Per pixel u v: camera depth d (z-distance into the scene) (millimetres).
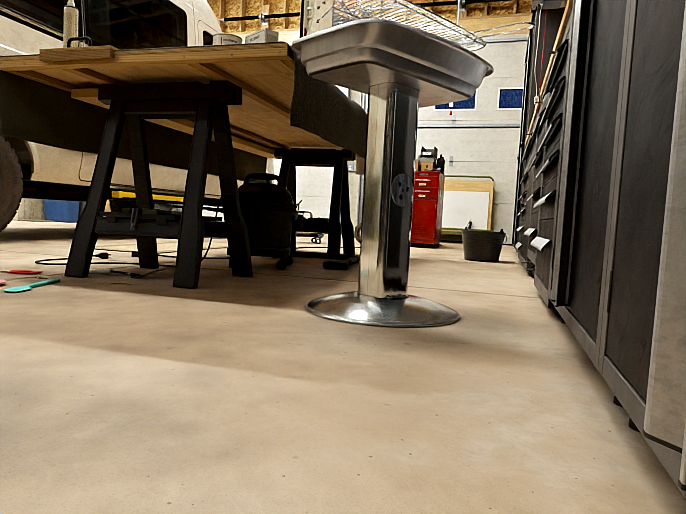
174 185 4817
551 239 1591
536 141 2732
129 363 883
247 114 2618
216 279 2045
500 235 3783
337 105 1958
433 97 1550
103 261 2502
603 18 949
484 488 523
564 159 1166
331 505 478
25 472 509
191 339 1069
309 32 1323
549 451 618
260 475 526
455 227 7503
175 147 2995
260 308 1462
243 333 1146
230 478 517
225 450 578
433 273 2736
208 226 2154
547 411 753
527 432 672
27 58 1814
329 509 471
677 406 399
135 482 501
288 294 1749
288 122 2784
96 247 3258
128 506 460
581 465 585
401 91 1417
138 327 1153
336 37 1266
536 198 2425
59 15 5214
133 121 2106
